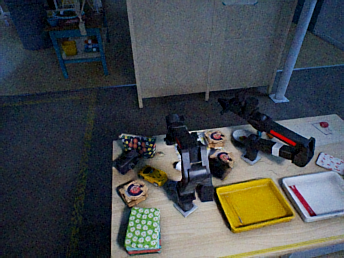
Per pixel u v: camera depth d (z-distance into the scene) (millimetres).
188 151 788
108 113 3057
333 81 3588
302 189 1178
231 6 2494
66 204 2066
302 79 3646
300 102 3183
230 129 1533
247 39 2756
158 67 2800
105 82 3661
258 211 1091
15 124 2913
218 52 2803
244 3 2494
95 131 2793
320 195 1150
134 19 2420
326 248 1377
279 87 3123
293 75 3745
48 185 2220
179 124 982
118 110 3103
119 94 3396
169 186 1187
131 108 3133
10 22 6037
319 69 3884
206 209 1107
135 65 2734
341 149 1385
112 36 5171
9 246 1801
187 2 2400
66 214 1995
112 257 953
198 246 981
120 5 7156
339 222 1051
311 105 3128
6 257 1742
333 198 1137
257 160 1320
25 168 2381
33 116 3031
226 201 1132
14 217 1981
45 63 4199
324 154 1337
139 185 1158
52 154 2521
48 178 2282
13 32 5460
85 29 3364
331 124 1557
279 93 3161
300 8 5424
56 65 4132
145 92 2988
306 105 3129
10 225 1928
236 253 958
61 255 1747
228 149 1398
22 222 1946
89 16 3627
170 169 1290
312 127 1535
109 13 6523
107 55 4419
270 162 1318
